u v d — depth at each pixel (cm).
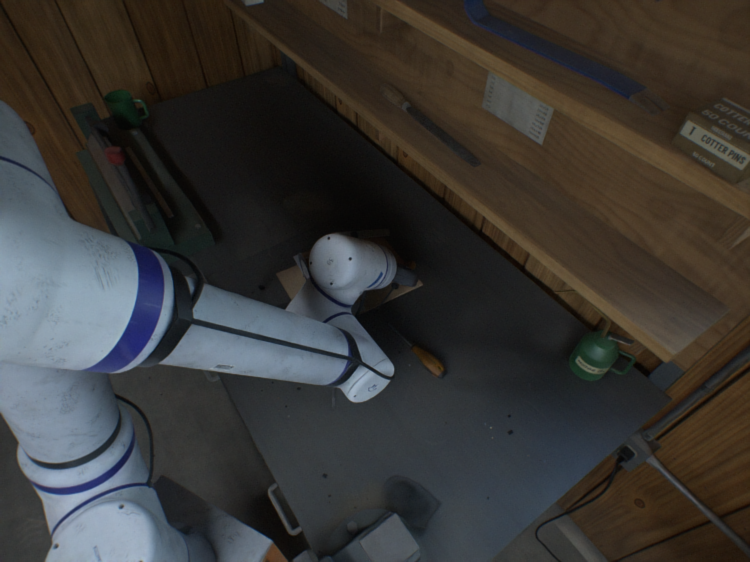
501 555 158.2
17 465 176.5
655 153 58.1
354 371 76.1
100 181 130.8
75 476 71.5
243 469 175.4
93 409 66.4
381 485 85.3
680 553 125.5
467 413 93.9
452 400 95.7
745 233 58.2
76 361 39.9
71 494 73.7
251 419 93.0
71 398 61.6
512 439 90.7
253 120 159.0
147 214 102.8
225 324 51.8
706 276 76.7
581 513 158.0
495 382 98.2
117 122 153.0
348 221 128.4
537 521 164.7
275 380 98.4
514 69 69.9
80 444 68.3
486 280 115.5
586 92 66.7
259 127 156.4
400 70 118.5
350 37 130.4
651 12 66.2
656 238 80.9
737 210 53.4
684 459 109.1
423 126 106.0
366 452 89.0
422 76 112.5
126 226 119.8
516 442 90.3
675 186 74.2
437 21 81.2
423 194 135.5
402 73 118.3
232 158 145.8
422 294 112.7
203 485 171.9
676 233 77.5
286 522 92.0
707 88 64.7
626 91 64.6
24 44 151.7
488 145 103.0
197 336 48.8
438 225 127.6
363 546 69.8
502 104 95.6
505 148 100.5
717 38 61.3
